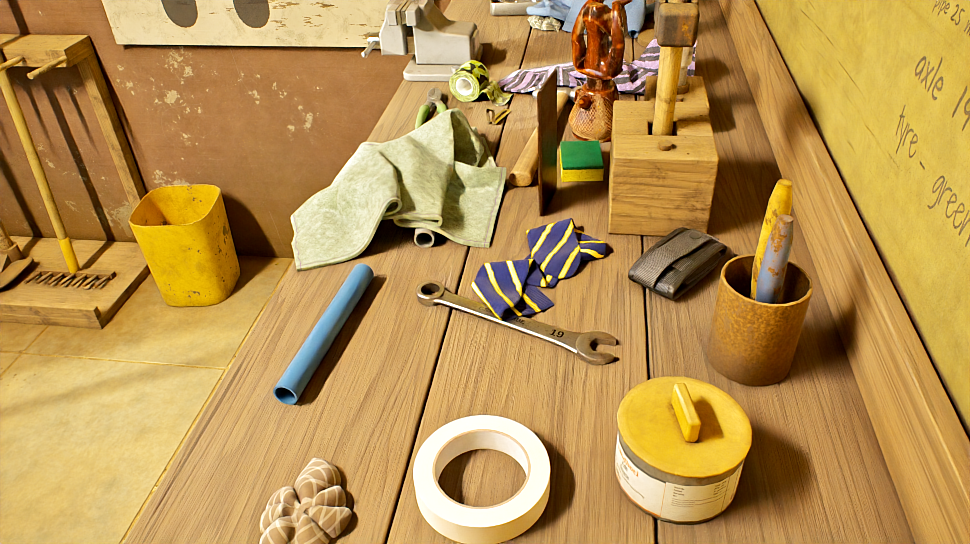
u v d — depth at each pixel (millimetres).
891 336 618
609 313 789
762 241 652
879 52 742
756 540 564
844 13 856
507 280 830
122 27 1975
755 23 1251
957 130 574
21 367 2029
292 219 989
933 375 574
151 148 2223
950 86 589
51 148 2279
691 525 577
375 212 887
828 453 628
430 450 618
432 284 826
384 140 1149
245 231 2363
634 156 844
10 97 2000
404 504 604
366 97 2016
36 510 1643
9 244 2336
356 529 587
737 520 579
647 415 586
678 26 778
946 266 579
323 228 933
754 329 654
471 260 879
